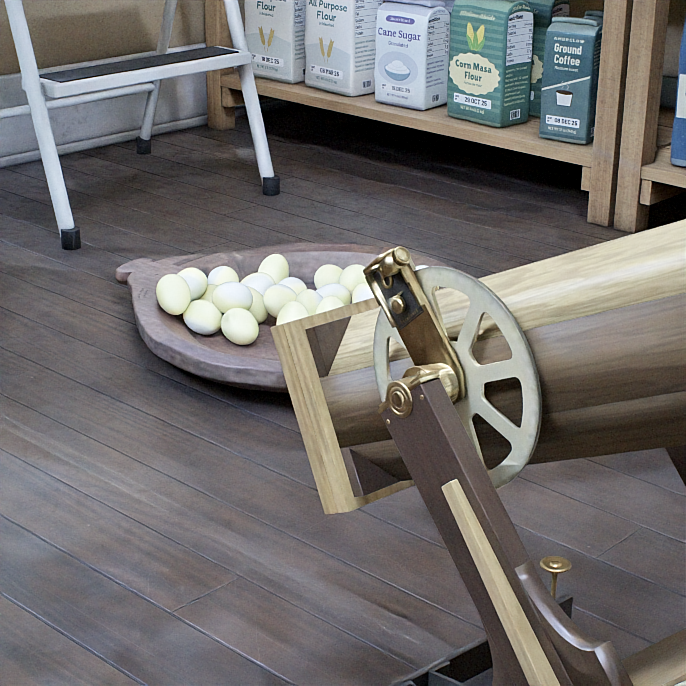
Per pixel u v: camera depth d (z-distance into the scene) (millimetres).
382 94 2587
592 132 2335
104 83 2156
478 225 2283
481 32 2397
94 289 1979
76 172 2549
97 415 1595
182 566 1296
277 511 1394
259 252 1960
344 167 2605
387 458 978
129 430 1560
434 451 835
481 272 2069
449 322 898
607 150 2243
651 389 767
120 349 1777
